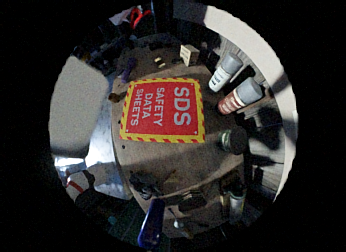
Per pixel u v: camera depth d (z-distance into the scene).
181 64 0.335
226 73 0.159
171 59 0.343
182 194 0.229
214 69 0.369
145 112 0.232
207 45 0.288
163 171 0.253
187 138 0.218
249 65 0.144
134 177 0.220
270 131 0.141
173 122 0.226
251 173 0.244
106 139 0.327
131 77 0.323
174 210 0.216
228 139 0.193
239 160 0.253
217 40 0.200
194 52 0.240
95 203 0.503
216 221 0.180
